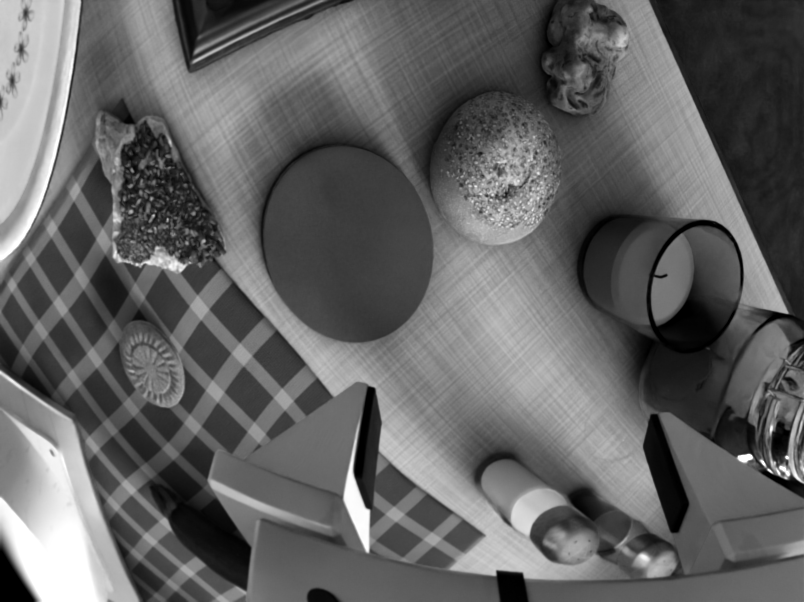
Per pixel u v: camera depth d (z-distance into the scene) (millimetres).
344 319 229
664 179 393
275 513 58
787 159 986
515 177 279
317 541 53
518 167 280
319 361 224
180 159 179
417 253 262
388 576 54
